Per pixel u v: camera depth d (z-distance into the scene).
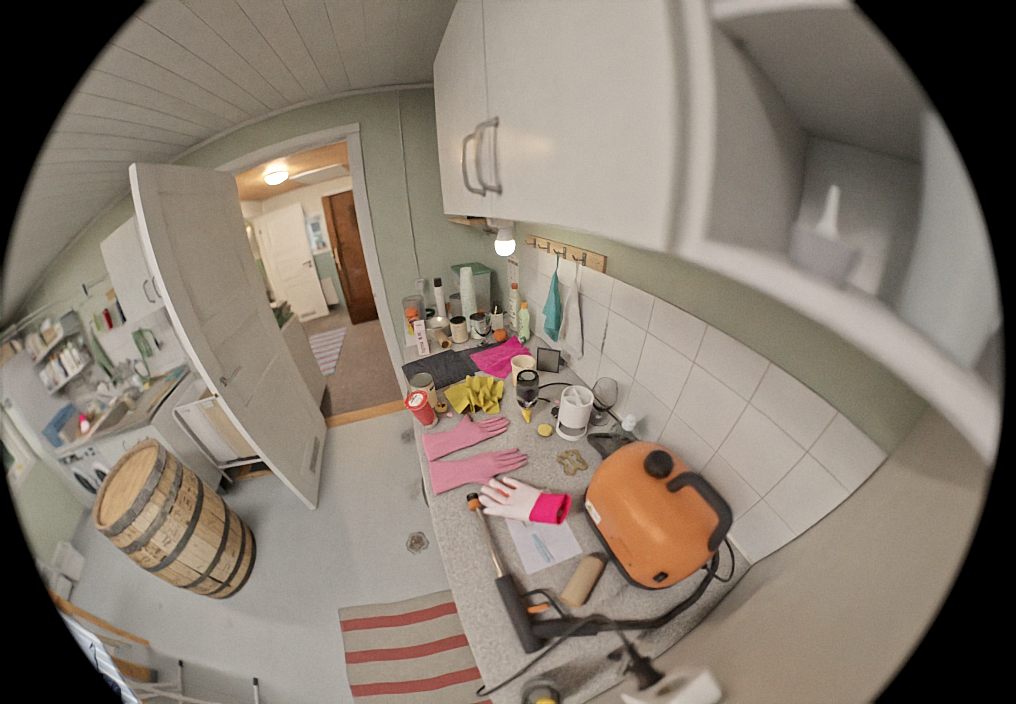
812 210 0.176
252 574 0.866
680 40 0.076
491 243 1.533
